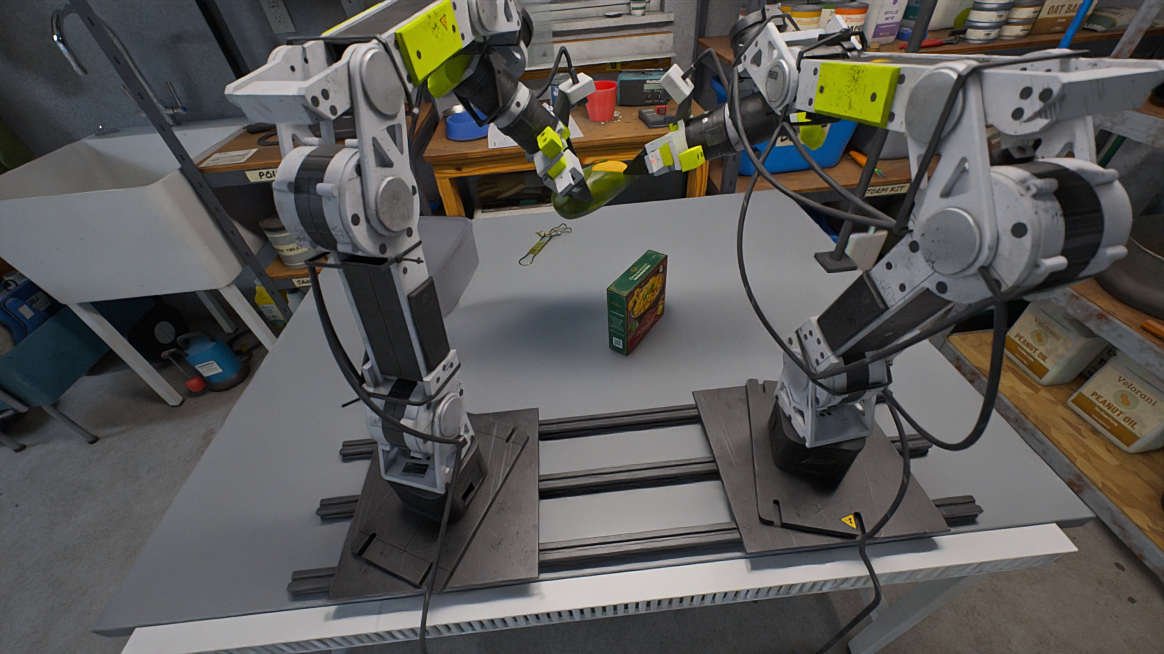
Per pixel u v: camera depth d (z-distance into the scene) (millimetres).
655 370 724
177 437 1598
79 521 1378
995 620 1039
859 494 513
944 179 278
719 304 837
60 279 1293
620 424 631
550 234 1058
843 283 860
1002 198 253
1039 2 1169
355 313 410
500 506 541
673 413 634
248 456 650
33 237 1196
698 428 636
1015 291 261
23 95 1486
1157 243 1175
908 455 450
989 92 250
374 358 437
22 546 1329
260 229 1535
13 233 1183
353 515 567
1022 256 247
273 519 575
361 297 398
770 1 1300
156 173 1563
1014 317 1655
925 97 278
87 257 1252
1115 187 248
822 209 363
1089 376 1386
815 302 823
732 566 501
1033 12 1161
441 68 465
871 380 448
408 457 463
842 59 407
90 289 1326
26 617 1181
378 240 342
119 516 1382
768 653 1021
